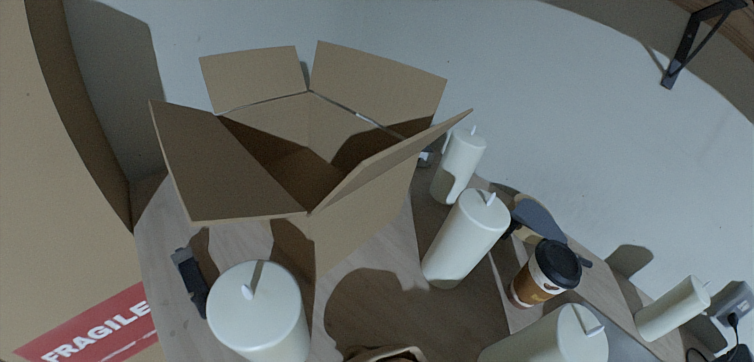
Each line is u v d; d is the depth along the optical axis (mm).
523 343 187
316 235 257
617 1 241
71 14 189
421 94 333
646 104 274
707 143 193
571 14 316
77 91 228
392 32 632
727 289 164
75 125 207
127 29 284
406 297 326
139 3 274
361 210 313
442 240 305
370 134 420
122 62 308
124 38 288
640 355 196
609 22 270
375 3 623
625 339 223
